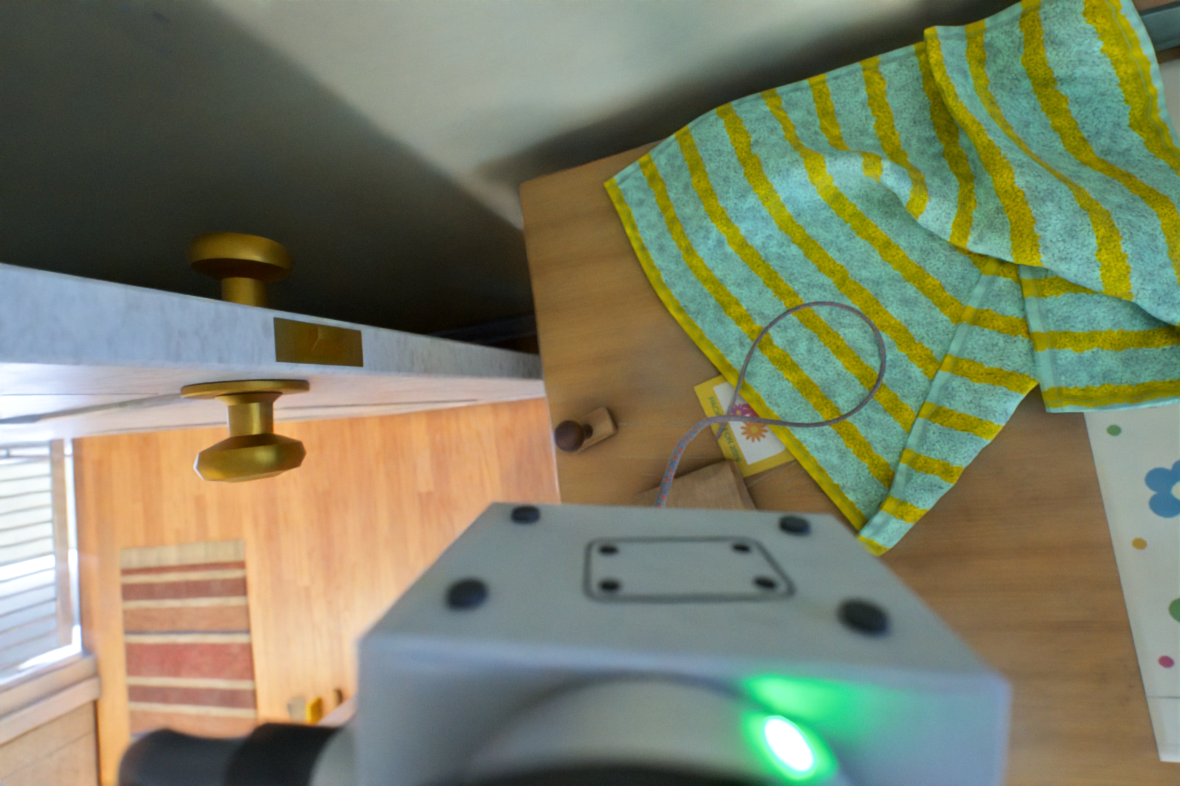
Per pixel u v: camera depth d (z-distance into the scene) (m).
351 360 0.275
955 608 0.310
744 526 0.093
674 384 0.370
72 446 1.806
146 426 0.666
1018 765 0.297
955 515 0.312
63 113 0.313
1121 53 0.265
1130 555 0.284
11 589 3.052
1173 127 0.279
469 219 0.560
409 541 1.336
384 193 0.473
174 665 1.590
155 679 1.615
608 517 0.098
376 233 0.562
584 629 0.060
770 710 0.053
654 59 0.339
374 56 0.302
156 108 0.320
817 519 0.097
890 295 0.323
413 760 0.058
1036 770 0.294
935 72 0.307
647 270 0.376
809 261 0.340
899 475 0.307
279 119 0.347
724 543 0.085
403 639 0.058
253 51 0.286
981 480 0.308
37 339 0.152
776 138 0.326
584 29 0.304
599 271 0.392
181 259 0.559
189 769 0.069
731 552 0.082
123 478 1.711
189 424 0.763
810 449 0.332
